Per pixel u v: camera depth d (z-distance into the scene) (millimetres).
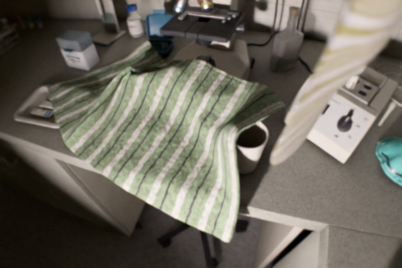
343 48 139
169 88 502
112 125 497
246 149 353
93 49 648
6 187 1409
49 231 1222
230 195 369
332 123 416
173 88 500
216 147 421
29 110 557
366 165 418
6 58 762
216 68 515
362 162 423
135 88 510
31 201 1345
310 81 161
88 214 1008
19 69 699
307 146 455
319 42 717
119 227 997
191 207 397
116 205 939
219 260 1121
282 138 201
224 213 374
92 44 638
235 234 1204
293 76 601
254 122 378
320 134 425
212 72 511
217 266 1103
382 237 329
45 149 482
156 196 412
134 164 438
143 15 847
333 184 398
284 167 427
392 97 541
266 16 724
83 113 520
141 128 486
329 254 322
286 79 594
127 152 457
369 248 321
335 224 351
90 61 651
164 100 506
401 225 337
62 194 879
